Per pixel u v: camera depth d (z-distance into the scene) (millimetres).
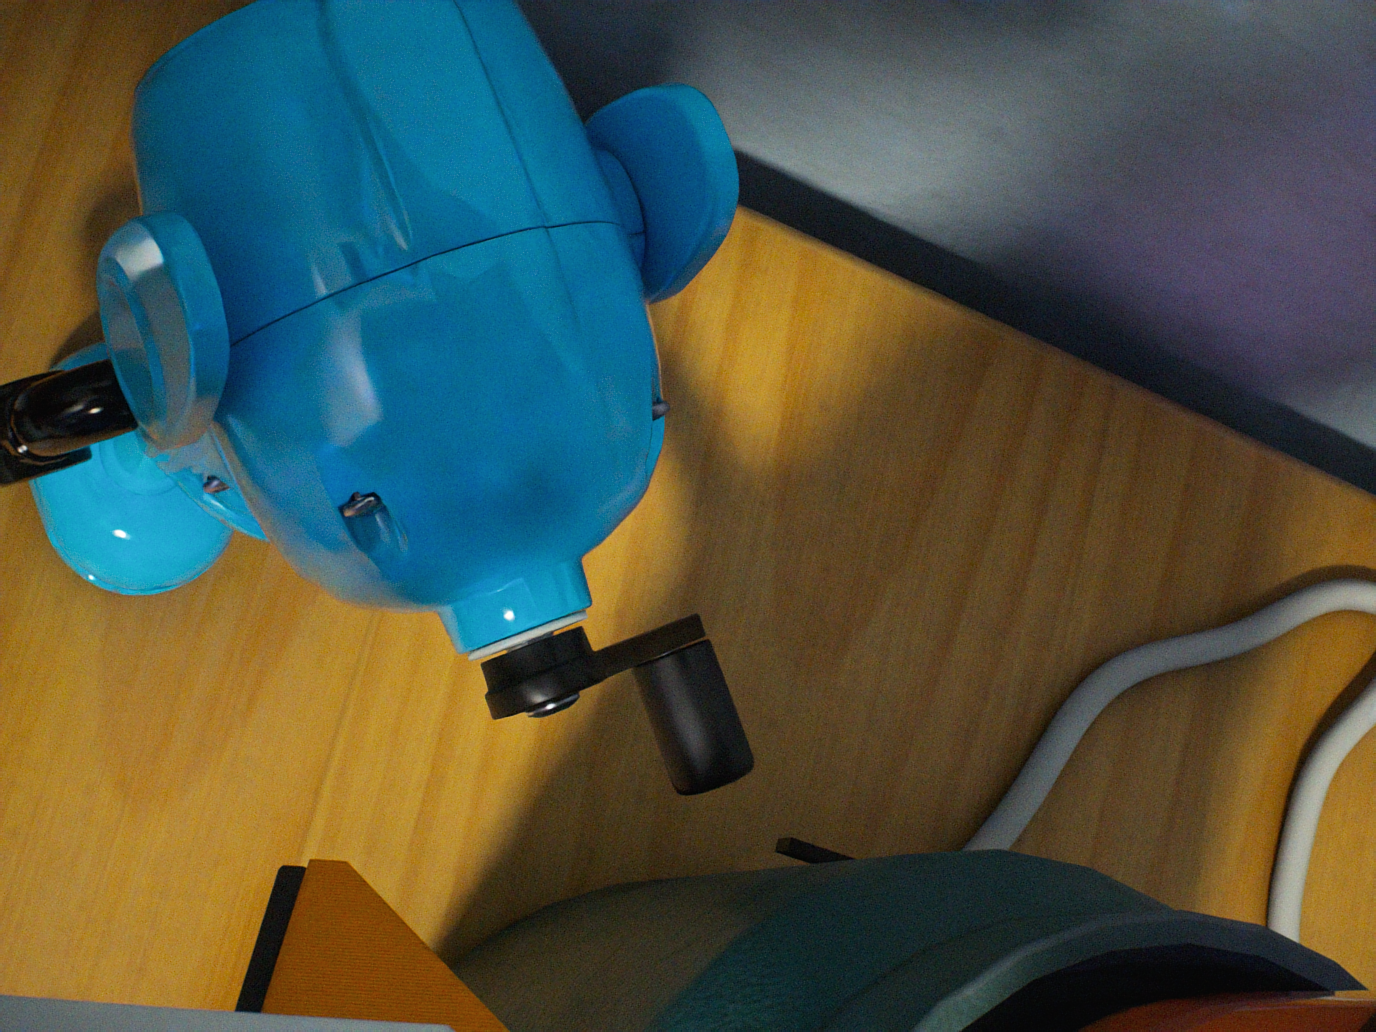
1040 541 387
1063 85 352
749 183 414
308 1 230
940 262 425
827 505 370
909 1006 214
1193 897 387
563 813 340
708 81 381
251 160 228
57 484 303
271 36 229
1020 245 410
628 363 240
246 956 315
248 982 127
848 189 406
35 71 326
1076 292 422
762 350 371
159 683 317
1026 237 406
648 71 383
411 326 226
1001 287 429
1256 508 409
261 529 250
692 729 286
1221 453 408
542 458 231
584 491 236
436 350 226
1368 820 407
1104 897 251
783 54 366
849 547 370
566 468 233
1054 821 377
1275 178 362
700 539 359
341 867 140
